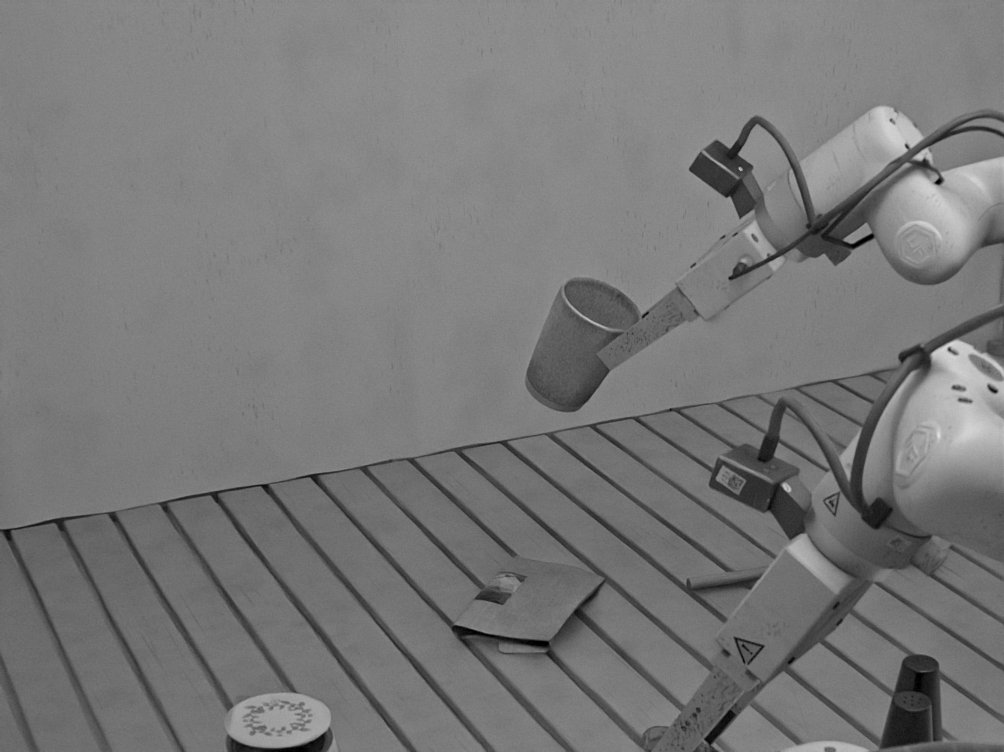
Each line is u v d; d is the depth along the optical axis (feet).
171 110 5.949
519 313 6.781
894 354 7.648
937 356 3.310
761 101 6.933
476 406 6.847
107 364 6.130
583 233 6.791
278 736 4.174
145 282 6.105
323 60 6.111
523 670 5.209
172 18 5.842
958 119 4.471
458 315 6.685
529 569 5.745
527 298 6.773
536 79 6.489
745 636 3.506
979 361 3.348
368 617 5.537
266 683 5.142
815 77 7.016
